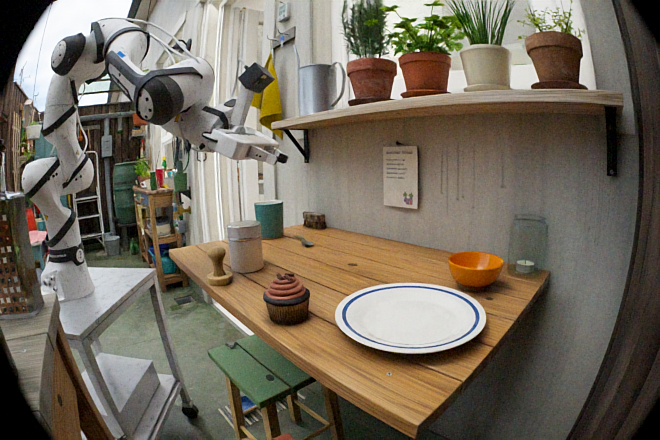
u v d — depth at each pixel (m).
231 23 1.899
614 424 0.162
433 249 0.760
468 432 0.734
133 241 3.302
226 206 2.166
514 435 0.624
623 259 0.433
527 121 0.552
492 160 0.627
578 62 0.399
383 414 0.263
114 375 0.792
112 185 3.631
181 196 2.299
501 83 0.515
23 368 0.153
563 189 0.520
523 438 0.603
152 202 2.172
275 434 0.711
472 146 0.656
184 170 1.971
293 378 0.739
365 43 0.729
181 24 2.053
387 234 0.874
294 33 1.016
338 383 0.306
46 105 0.532
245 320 0.452
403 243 0.823
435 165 0.734
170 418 1.005
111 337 1.534
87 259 3.036
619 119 0.395
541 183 0.554
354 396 0.290
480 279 0.478
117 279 0.819
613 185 0.437
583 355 0.500
